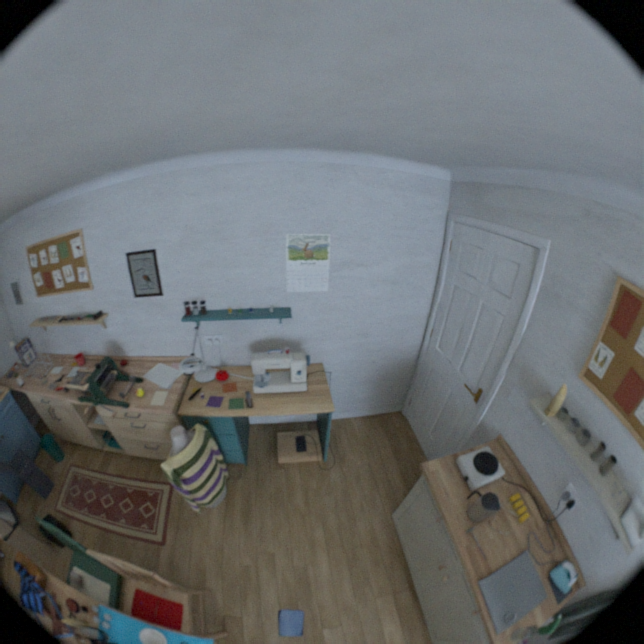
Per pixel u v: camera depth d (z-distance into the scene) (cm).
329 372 224.4
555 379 84.7
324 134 101.7
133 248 152.2
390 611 82.3
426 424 210.8
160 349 192.8
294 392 184.1
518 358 111.9
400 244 178.1
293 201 155.9
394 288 194.3
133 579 62.0
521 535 61.7
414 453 210.7
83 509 114.2
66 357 179.8
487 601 37.3
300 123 84.0
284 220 161.1
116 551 95.1
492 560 56.1
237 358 205.9
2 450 82.9
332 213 162.7
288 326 198.1
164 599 57.9
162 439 167.2
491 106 38.6
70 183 104.1
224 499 165.2
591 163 37.0
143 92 35.2
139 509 137.3
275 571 115.0
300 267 177.2
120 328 178.6
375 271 185.9
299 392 184.3
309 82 45.7
